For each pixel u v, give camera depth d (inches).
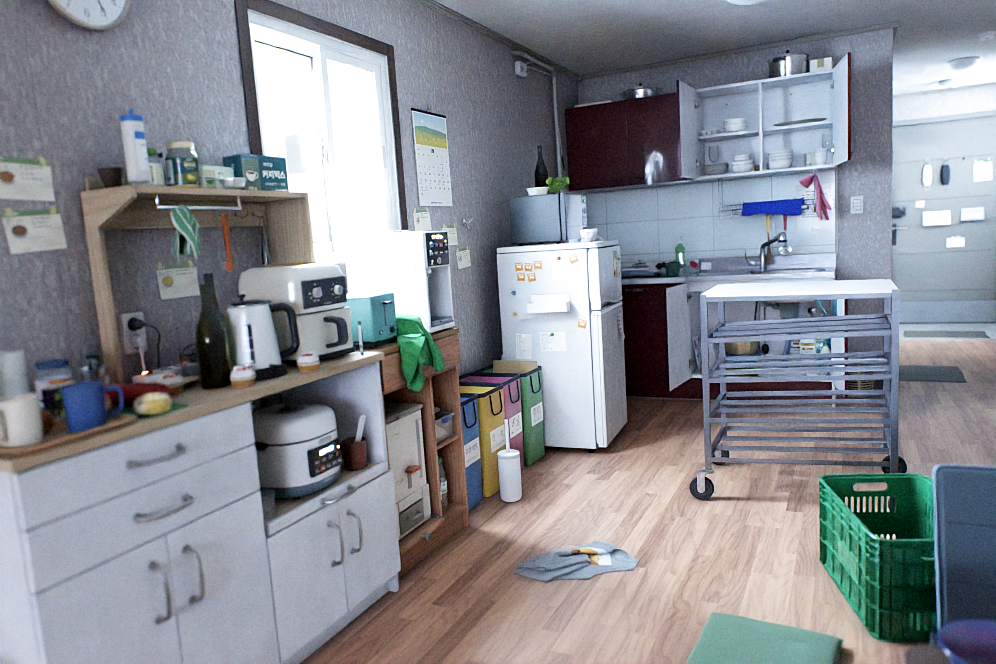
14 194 70.64
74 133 76.24
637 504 124.48
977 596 72.30
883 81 181.64
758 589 93.06
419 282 108.12
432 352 104.44
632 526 115.41
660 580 97.15
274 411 86.85
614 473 141.15
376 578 93.47
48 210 73.71
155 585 63.78
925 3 164.09
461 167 151.99
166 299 86.48
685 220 208.34
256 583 74.61
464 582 100.28
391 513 96.52
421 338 102.24
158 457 64.06
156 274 85.24
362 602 93.89
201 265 91.14
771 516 115.70
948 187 289.67
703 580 96.37
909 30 187.68
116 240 80.60
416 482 107.53
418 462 108.02
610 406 155.77
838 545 92.71
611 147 201.84
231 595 71.60
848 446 148.12
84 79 77.24
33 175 72.36
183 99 88.69
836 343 169.85
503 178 170.36
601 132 202.47
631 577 98.52
